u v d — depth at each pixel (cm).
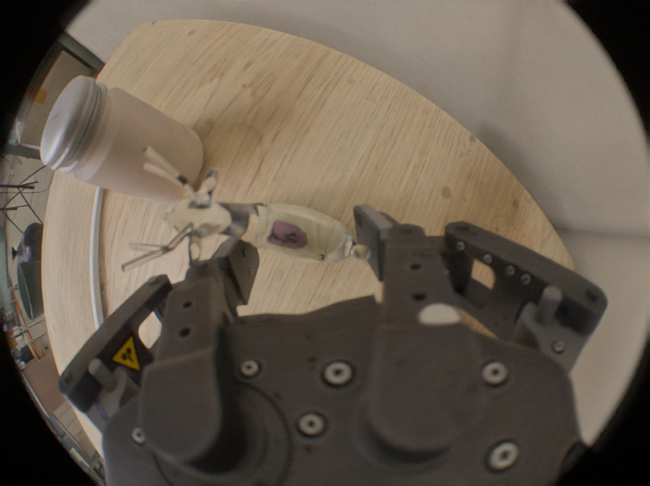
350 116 14.2
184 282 5.8
